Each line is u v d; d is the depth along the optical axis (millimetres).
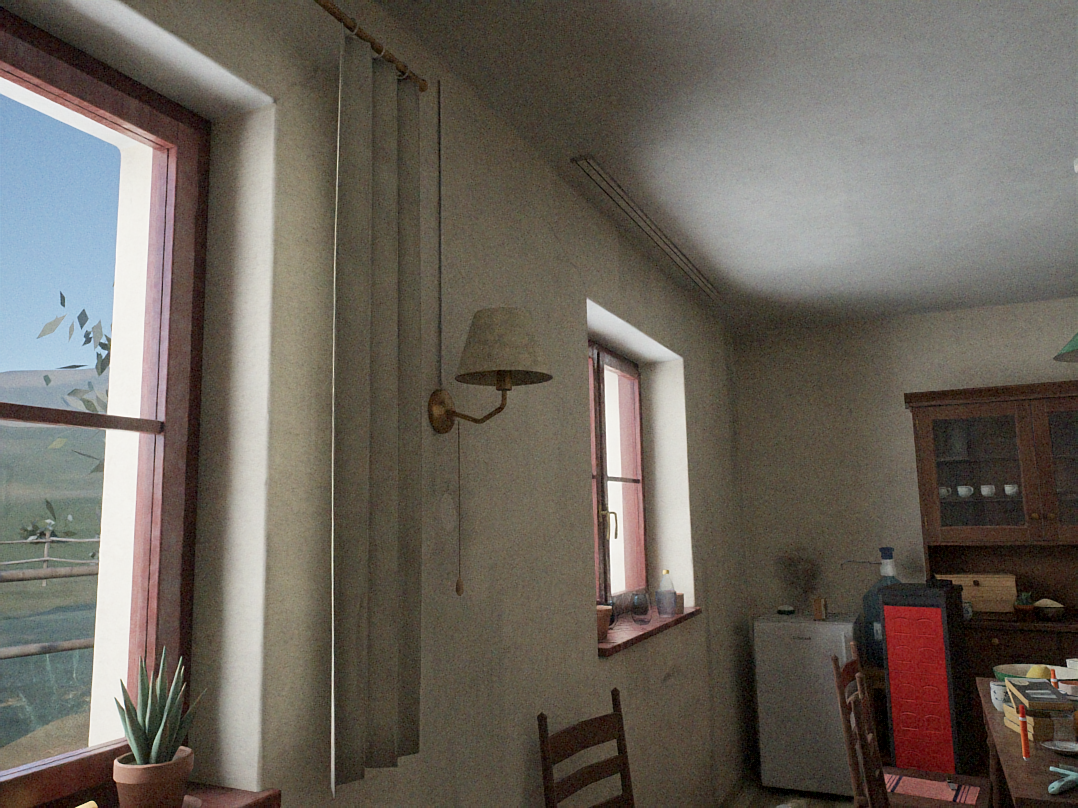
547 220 2431
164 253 1332
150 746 1101
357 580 1333
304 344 1411
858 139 2352
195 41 1239
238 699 1277
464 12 1729
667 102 2121
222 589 1319
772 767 4030
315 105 1488
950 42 1873
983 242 3286
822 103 2142
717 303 4158
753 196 2759
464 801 1764
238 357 1365
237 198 1410
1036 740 2227
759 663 4114
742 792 4068
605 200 2771
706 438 4056
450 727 1738
